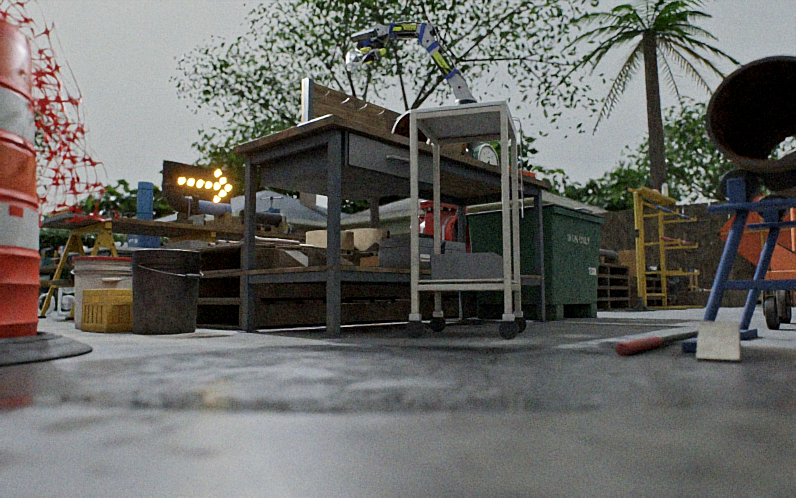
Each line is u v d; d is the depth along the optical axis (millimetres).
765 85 1607
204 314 3075
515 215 2447
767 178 1607
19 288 1505
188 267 2519
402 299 3574
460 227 3870
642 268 6323
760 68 1476
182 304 2490
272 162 2591
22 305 1516
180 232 5138
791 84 1592
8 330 1462
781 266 2563
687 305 7278
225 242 3104
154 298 2437
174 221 4944
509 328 2040
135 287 2471
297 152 2418
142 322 2439
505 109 2112
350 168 2314
